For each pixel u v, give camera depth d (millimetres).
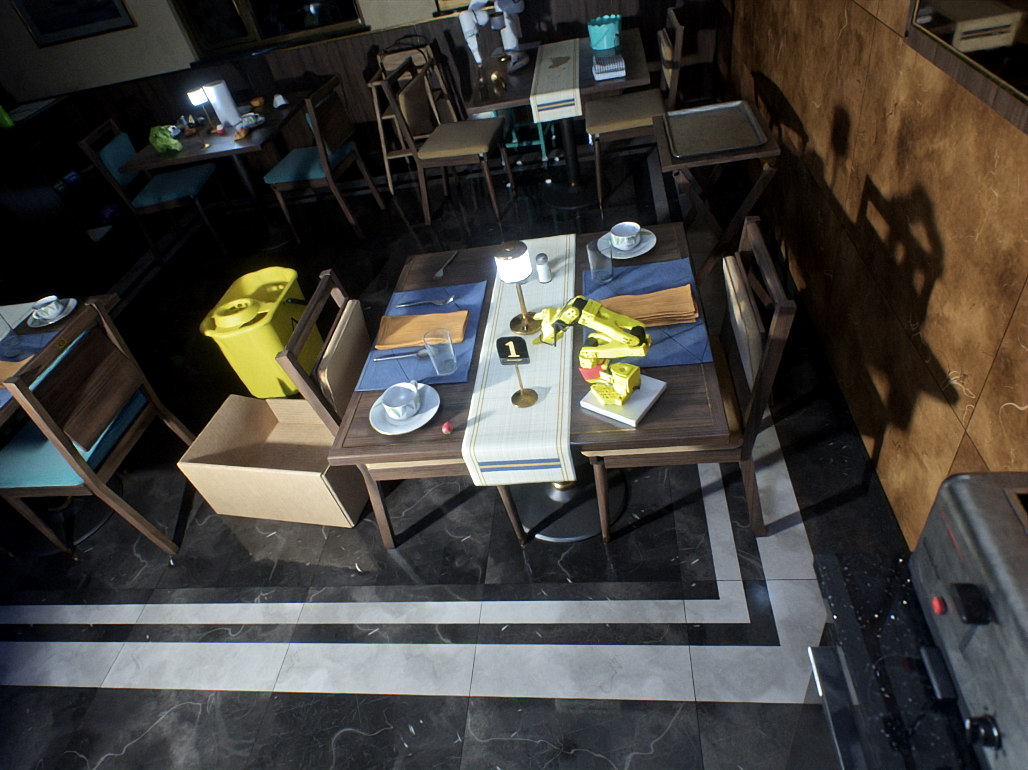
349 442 1504
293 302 2816
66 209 4361
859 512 1925
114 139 3955
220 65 4504
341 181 4811
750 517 1872
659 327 1592
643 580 1899
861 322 1923
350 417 1572
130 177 4064
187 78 4589
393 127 4684
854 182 1883
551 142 4568
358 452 1473
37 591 2342
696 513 2035
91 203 5010
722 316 2741
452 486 2324
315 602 2069
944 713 701
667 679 1676
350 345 1842
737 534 1951
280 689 1869
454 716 1713
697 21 4025
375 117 4646
